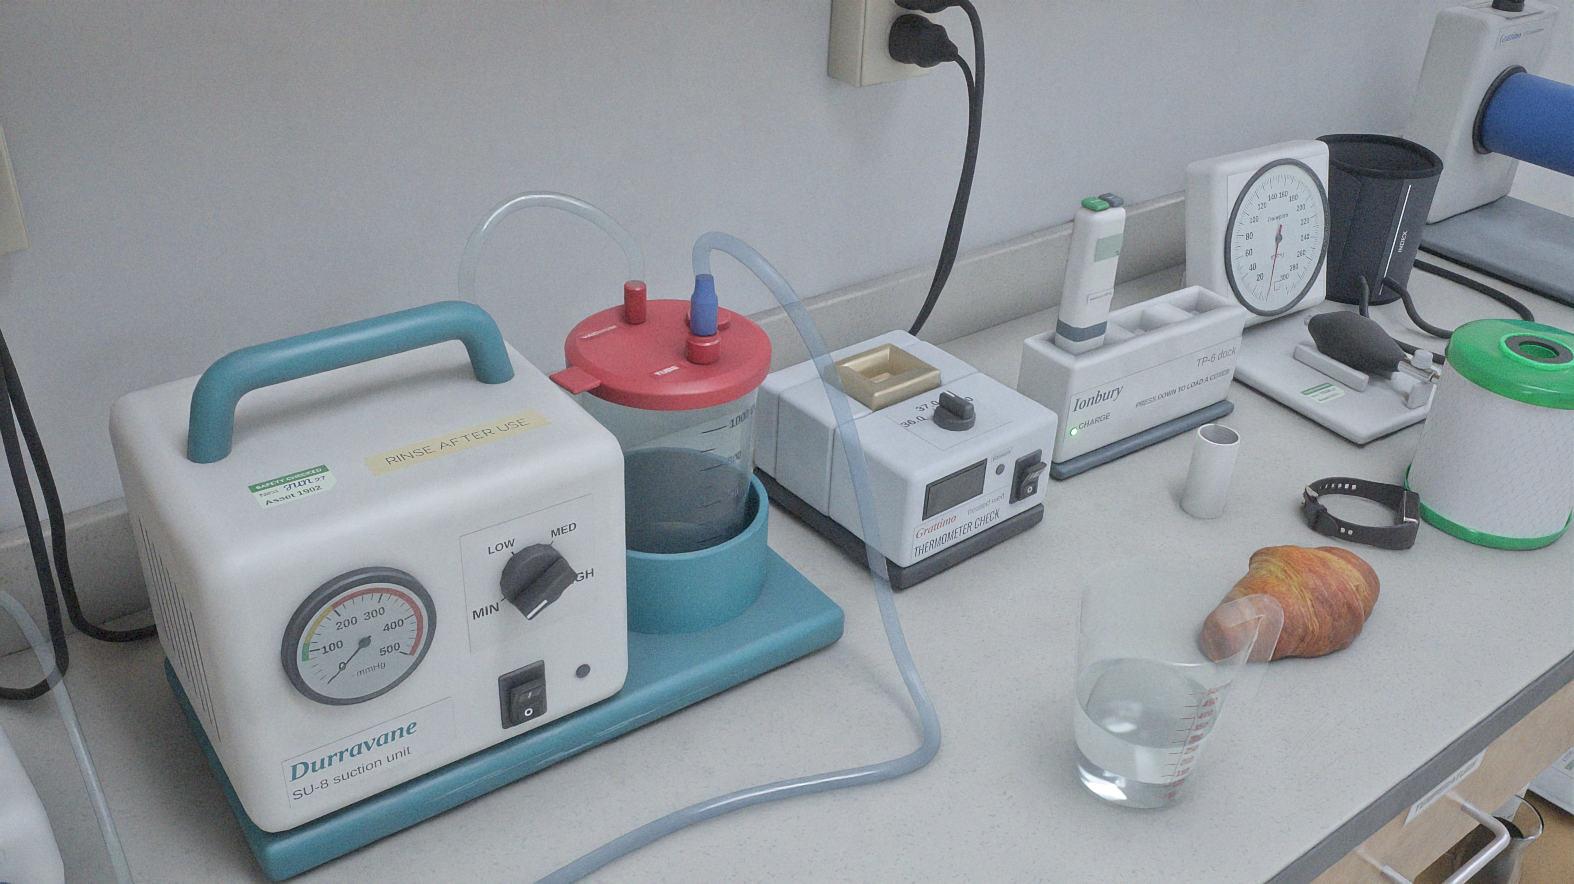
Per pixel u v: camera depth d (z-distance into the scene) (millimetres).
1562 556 977
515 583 666
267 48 785
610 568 712
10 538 797
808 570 928
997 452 905
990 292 1233
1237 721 816
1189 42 1291
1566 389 916
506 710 710
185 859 696
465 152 889
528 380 725
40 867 605
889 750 784
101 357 804
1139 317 1079
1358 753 796
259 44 781
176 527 612
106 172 761
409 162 869
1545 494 956
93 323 793
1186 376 1078
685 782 757
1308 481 1050
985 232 1234
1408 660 871
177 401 692
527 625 695
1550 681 874
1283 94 1423
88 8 719
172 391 701
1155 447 1085
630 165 971
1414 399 1116
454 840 715
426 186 883
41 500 820
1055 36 1177
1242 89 1376
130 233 783
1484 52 1376
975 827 737
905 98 1103
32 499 682
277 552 597
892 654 857
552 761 751
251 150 805
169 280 809
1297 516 1008
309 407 692
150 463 650
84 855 695
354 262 876
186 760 755
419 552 636
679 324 802
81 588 832
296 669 617
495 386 718
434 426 681
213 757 722
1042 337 1027
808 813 741
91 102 740
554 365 1008
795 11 999
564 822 728
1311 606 856
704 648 808
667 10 934
